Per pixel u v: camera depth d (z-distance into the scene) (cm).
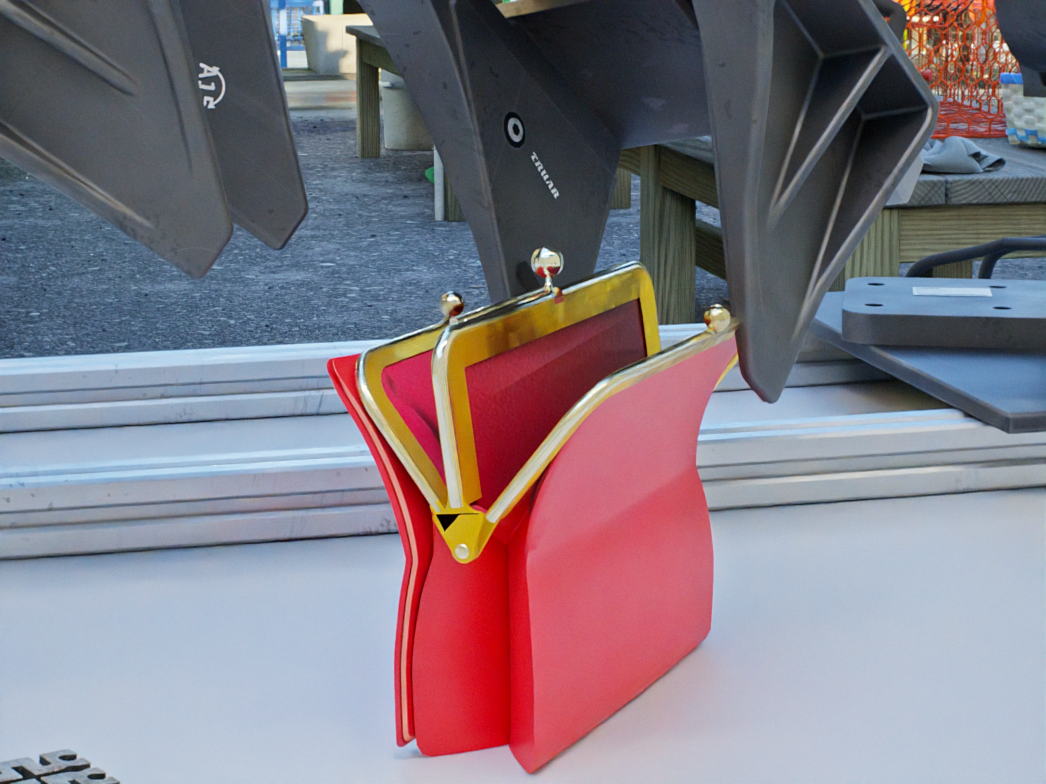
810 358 79.5
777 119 49.2
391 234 623.9
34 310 514.5
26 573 58.2
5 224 647.0
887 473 64.7
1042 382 67.4
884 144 51.3
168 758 45.8
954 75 805.5
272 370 74.7
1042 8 70.5
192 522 60.2
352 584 57.2
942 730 47.1
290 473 60.5
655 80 53.9
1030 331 72.2
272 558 59.5
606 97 55.0
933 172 340.9
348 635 53.3
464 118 51.4
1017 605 55.3
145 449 71.1
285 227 51.8
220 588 56.9
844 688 49.6
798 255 49.7
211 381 74.3
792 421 65.3
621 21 52.4
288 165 51.6
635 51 53.2
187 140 43.9
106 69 43.5
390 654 52.0
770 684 49.9
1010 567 58.4
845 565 58.6
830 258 50.2
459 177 51.8
